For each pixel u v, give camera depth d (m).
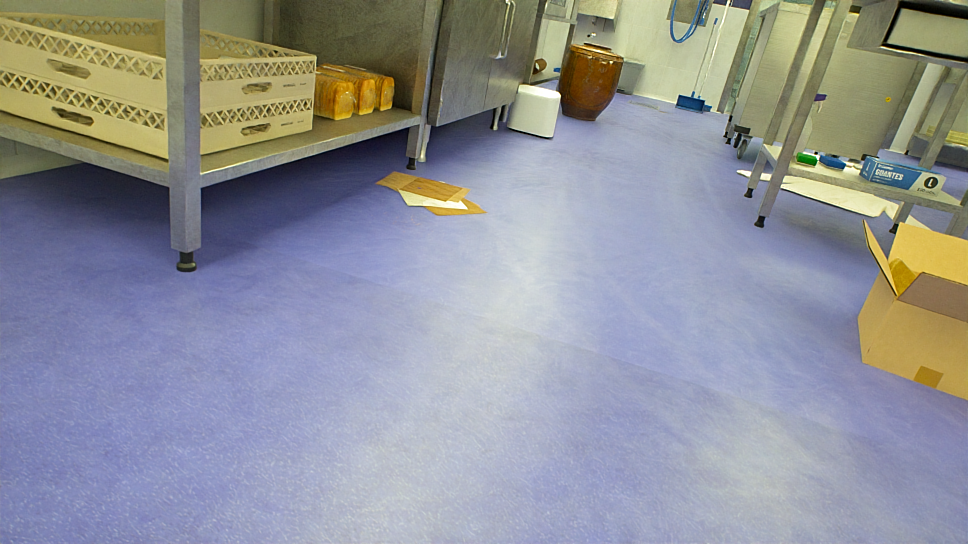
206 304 1.124
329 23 2.216
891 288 1.348
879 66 3.356
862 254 2.281
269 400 0.911
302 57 1.500
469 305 1.314
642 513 0.837
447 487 0.815
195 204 1.179
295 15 2.245
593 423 1.006
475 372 1.081
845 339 1.518
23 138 1.227
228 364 0.973
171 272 1.209
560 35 6.617
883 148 6.049
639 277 1.648
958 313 1.283
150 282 1.160
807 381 1.278
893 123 5.953
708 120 5.541
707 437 1.029
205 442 0.810
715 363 1.276
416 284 1.360
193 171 1.148
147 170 1.159
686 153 3.653
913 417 1.220
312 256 1.395
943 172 5.171
